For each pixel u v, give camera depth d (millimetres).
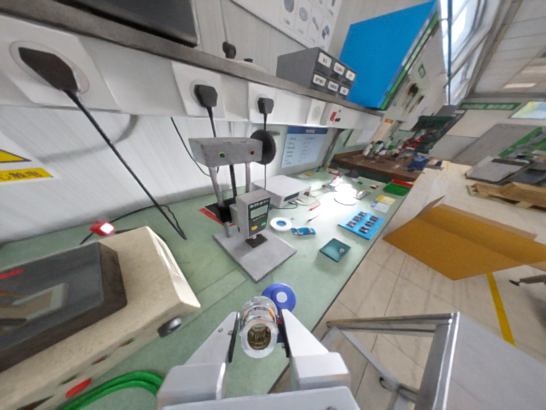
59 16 148
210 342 85
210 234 477
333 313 877
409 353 747
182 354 237
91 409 188
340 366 70
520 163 3311
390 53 532
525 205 2498
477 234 942
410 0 728
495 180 3667
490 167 3619
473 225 938
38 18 143
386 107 708
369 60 576
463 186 3340
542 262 853
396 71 545
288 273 378
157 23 185
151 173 504
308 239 494
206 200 659
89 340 170
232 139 235
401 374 680
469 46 1887
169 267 271
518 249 833
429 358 274
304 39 528
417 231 1224
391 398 559
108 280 200
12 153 309
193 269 366
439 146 6367
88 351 163
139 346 222
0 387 138
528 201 2478
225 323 100
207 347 82
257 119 364
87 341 169
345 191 881
